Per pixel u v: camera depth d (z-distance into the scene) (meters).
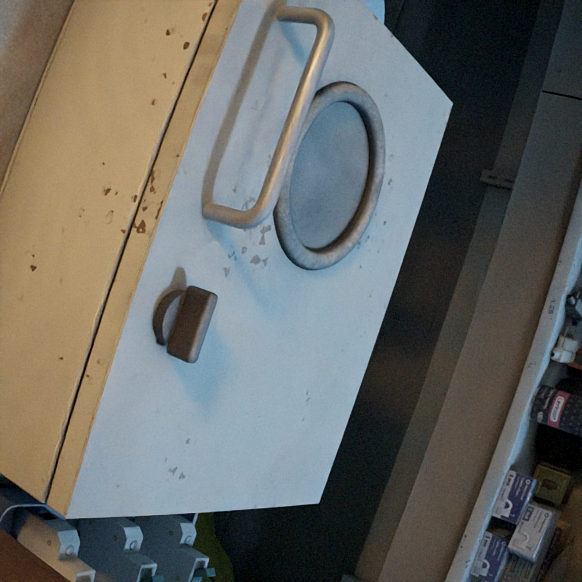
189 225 0.385
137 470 0.401
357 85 0.472
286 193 0.434
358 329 0.559
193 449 0.437
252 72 0.390
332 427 0.568
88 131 0.402
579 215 1.316
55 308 0.391
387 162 0.528
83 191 0.395
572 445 1.378
